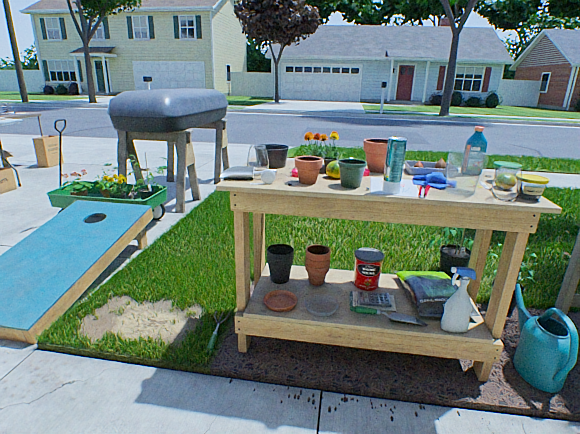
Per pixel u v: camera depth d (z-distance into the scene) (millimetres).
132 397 1456
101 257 2182
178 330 1806
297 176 1462
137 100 3099
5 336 1732
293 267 1946
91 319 1869
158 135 3462
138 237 2685
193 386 1519
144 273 2268
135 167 3751
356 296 1683
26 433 1287
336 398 1479
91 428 1318
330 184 1377
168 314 1929
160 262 2424
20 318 1732
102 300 2017
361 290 1746
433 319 1541
